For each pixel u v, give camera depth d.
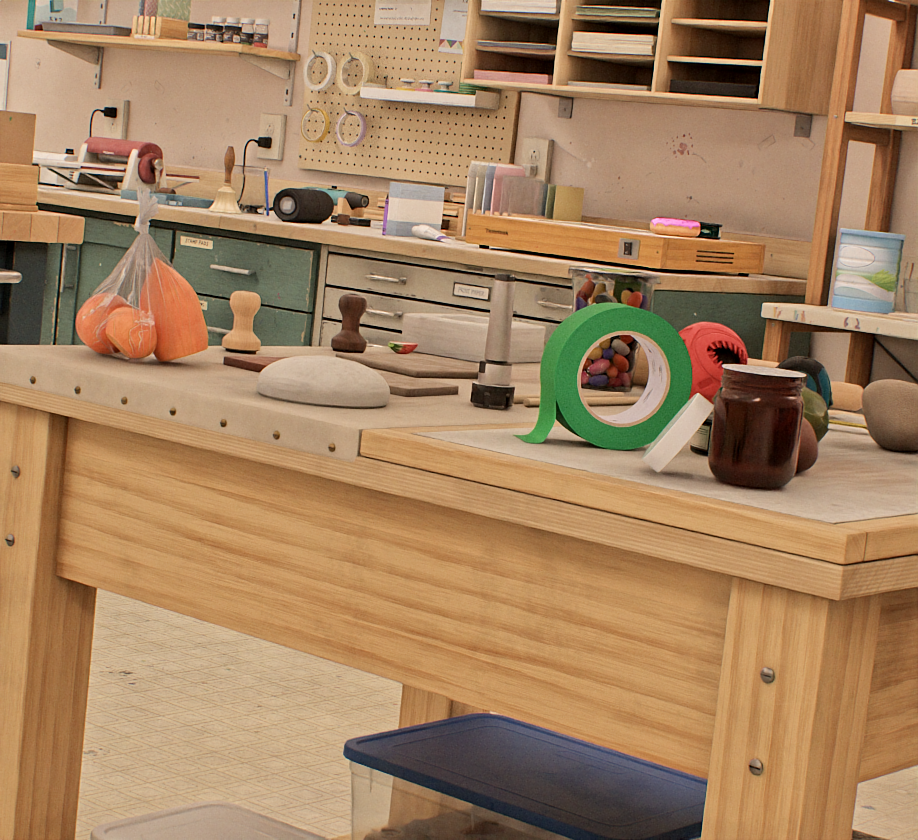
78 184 5.637
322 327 4.779
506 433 1.874
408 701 2.710
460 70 5.222
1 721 2.157
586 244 4.372
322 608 1.901
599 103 5.070
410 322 2.577
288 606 1.929
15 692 2.141
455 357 2.539
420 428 1.851
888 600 1.668
